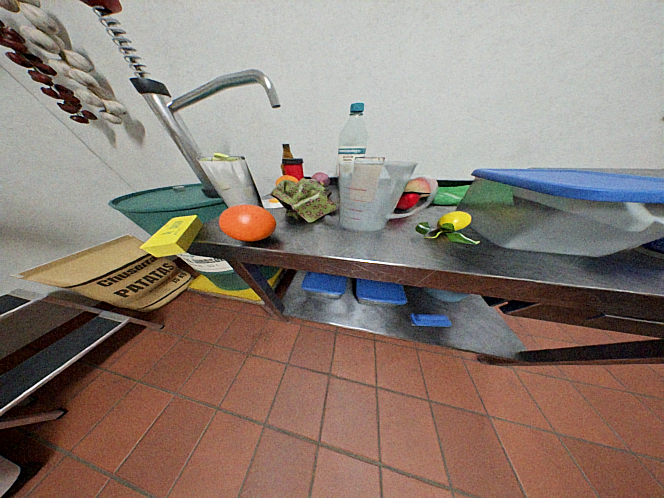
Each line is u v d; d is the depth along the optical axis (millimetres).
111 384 615
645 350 317
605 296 162
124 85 513
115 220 860
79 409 556
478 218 315
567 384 604
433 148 482
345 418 532
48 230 675
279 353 705
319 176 522
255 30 372
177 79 473
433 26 323
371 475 439
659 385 599
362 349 716
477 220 306
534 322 820
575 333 770
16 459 467
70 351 561
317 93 436
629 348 335
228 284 700
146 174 800
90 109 596
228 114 519
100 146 720
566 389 592
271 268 796
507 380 616
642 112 355
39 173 634
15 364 655
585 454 466
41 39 391
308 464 455
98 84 476
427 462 456
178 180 789
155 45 425
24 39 443
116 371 652
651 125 366
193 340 756
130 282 746
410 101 413
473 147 461
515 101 378
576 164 446
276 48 387
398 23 328
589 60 318
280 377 630
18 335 651
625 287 157
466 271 179
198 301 952
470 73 359
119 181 849
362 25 338
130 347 731
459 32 322
